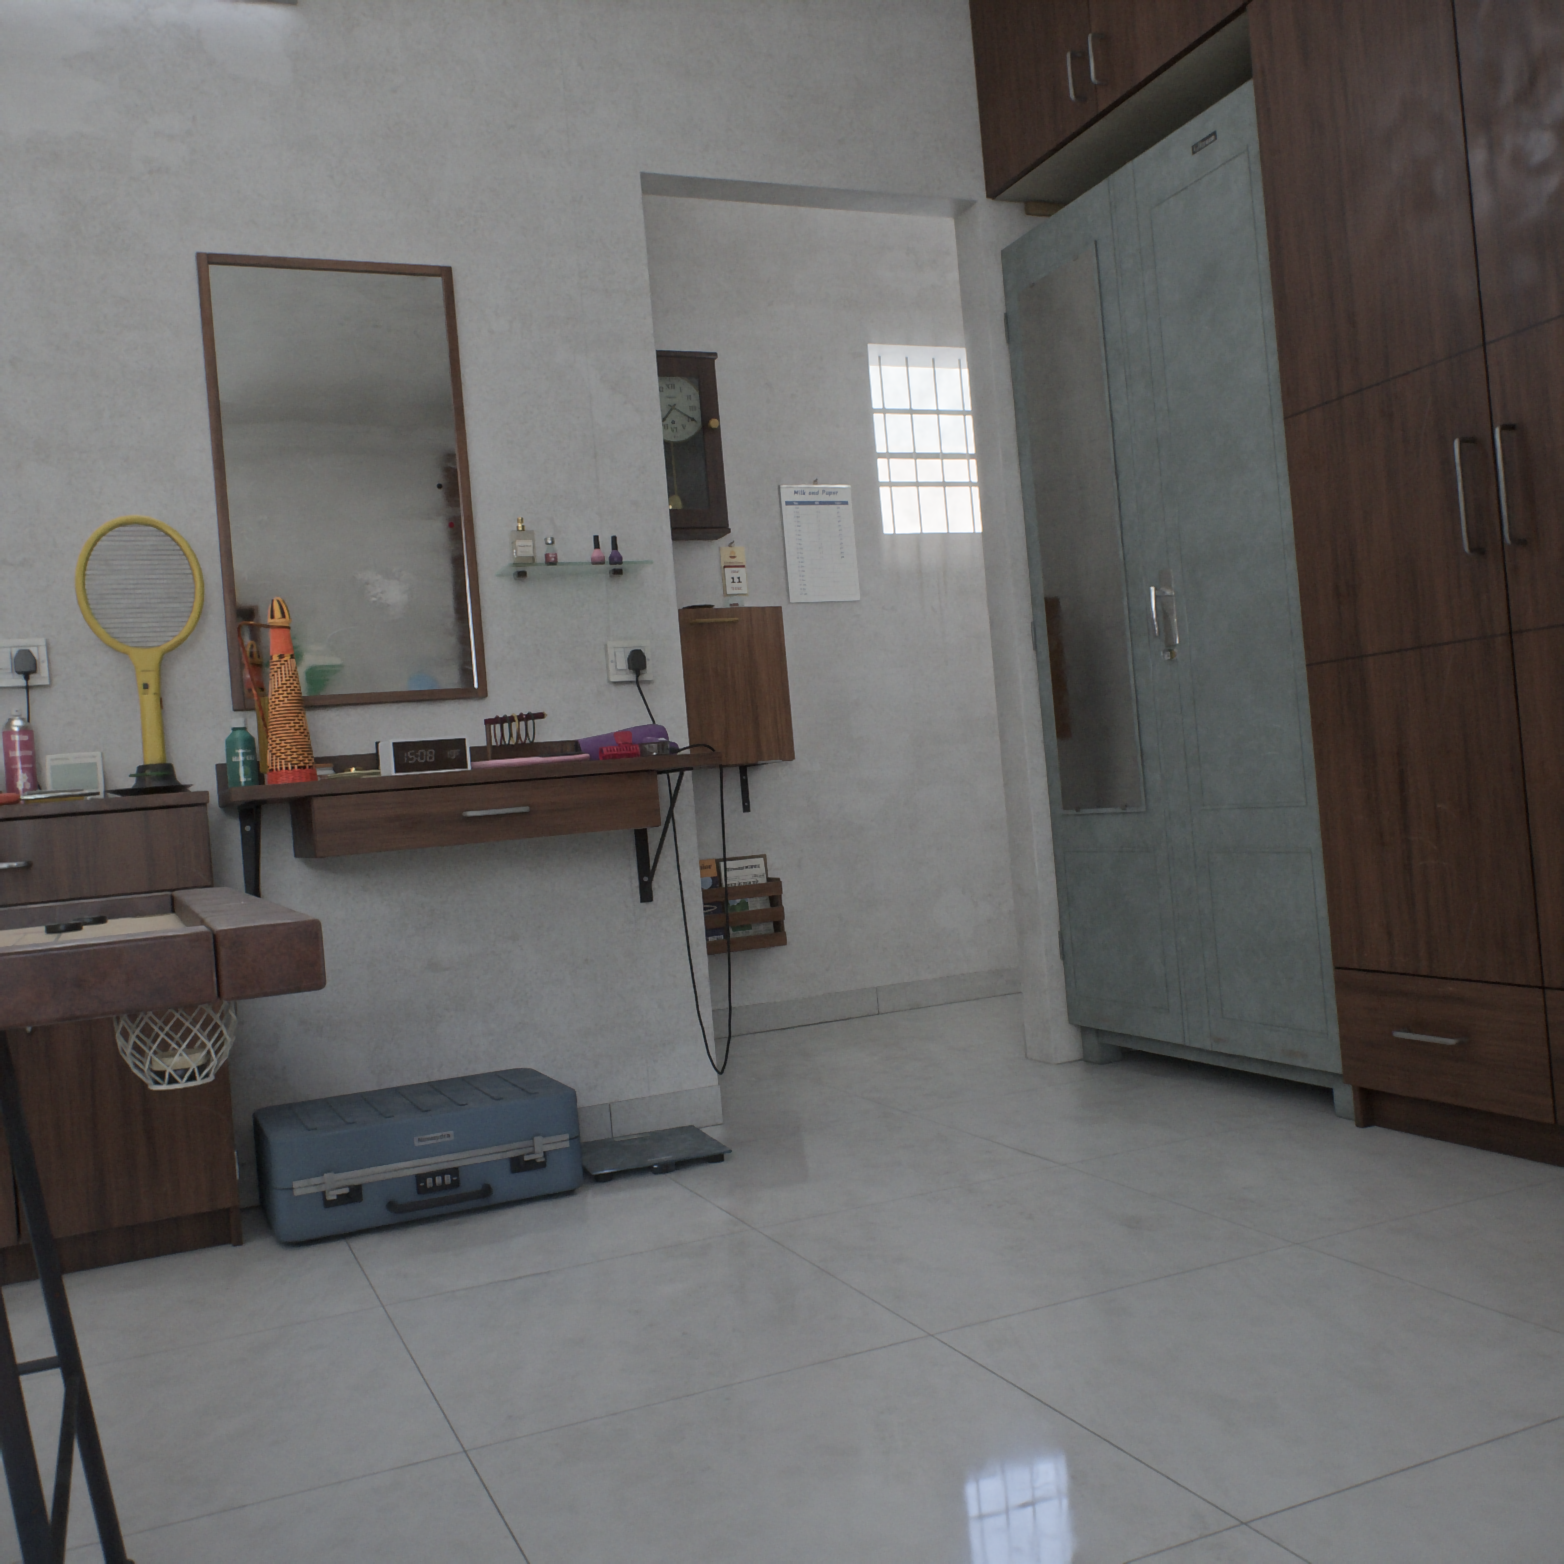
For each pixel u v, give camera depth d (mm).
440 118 3218
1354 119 2646
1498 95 2377
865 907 4768
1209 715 3144
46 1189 2558
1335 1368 1756
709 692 4338
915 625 4881
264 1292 2405
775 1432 1713
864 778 4786
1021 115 3566
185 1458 1782
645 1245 2483
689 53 3447
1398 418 2606
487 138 3256
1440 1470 1491
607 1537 1501
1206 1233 2294
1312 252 2759
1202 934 3216
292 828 3019
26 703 2862
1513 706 2436
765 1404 1794
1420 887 2639
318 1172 2653
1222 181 2990
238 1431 1850
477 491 3214
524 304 3271
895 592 4858
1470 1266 2054
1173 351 3162
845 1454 1641
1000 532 3746
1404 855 2666
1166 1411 1680
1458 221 2463
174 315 2994
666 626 3364
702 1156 2980
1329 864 2834
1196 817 3206
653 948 3320
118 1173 2602
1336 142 2688
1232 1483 1501
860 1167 2869
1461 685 2527
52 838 2585
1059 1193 2578
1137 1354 1848
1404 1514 1412
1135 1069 3563
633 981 3300
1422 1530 1381
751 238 4717
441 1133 2742
